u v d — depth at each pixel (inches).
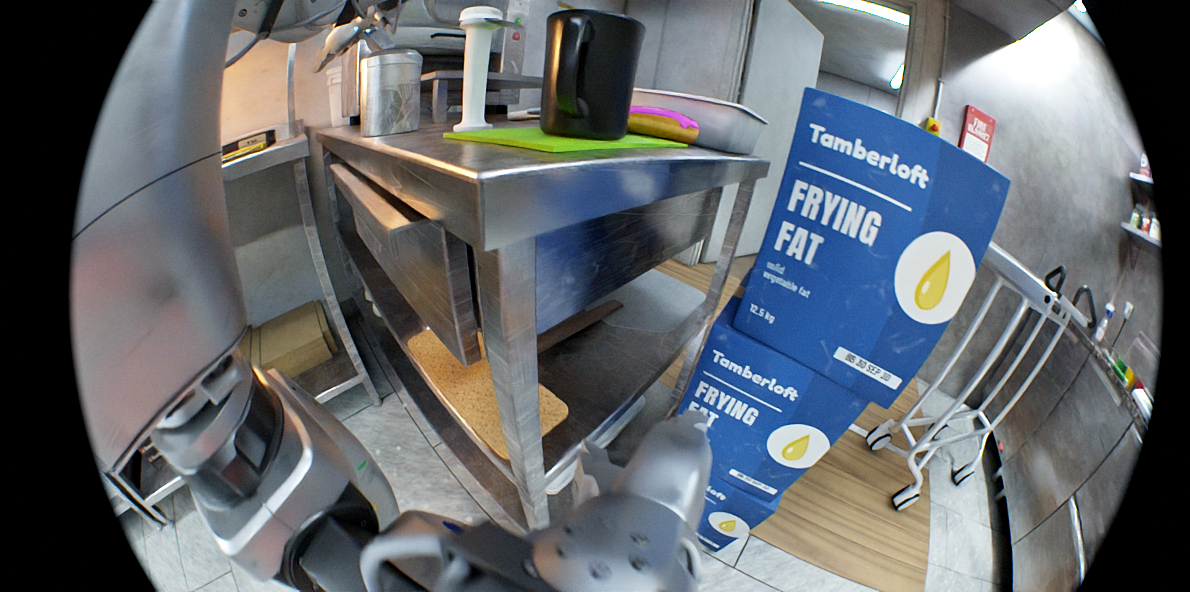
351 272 42.88
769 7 51.15
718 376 18.42
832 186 11.33
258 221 27.27
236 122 18.08
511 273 7.41
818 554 24.57
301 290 37.46
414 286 11.39
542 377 20.45
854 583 20.16
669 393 37.96
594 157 7.37
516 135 9.00
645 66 69.90
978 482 26.90
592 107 8.57
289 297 35.71
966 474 26.49
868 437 37.85
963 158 6.94
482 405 17.54
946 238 8.52
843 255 11.97
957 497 26.05
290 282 35.24
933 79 32.21
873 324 11.87
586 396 19.65
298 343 27.33
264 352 24.12
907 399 47.46
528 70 56.15
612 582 2.10
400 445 31.04
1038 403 19.95
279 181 28.30
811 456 16.42
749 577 23.29
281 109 23.69
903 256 10.11
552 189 6.54
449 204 6.00
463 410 16.94
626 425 33.13
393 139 9.56
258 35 3.39
